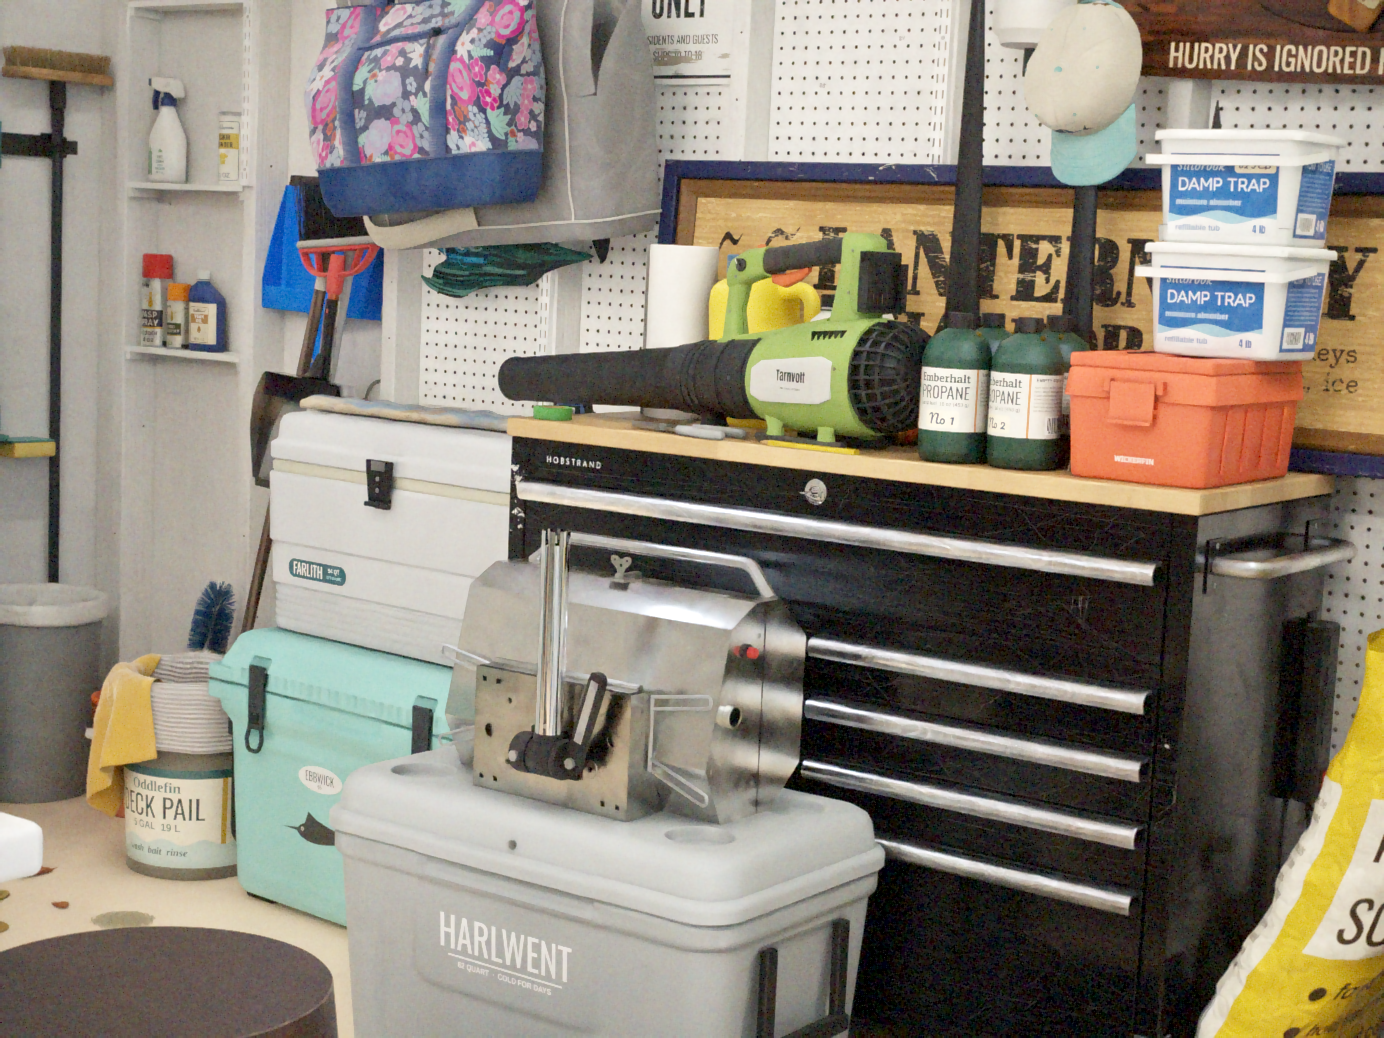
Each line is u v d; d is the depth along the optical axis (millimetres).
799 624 3178
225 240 4704
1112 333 3345
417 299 4342
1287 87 3276
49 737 4614
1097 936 2928
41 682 4585
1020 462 2981
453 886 2975
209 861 4137
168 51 4768
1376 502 3242
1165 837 2860
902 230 3564
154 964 2404
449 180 3641
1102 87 3137
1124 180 3309
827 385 3104
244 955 2447
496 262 4116
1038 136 3525
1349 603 3277
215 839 4135
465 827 2963
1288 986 2768
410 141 3675
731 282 3320
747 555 3223
